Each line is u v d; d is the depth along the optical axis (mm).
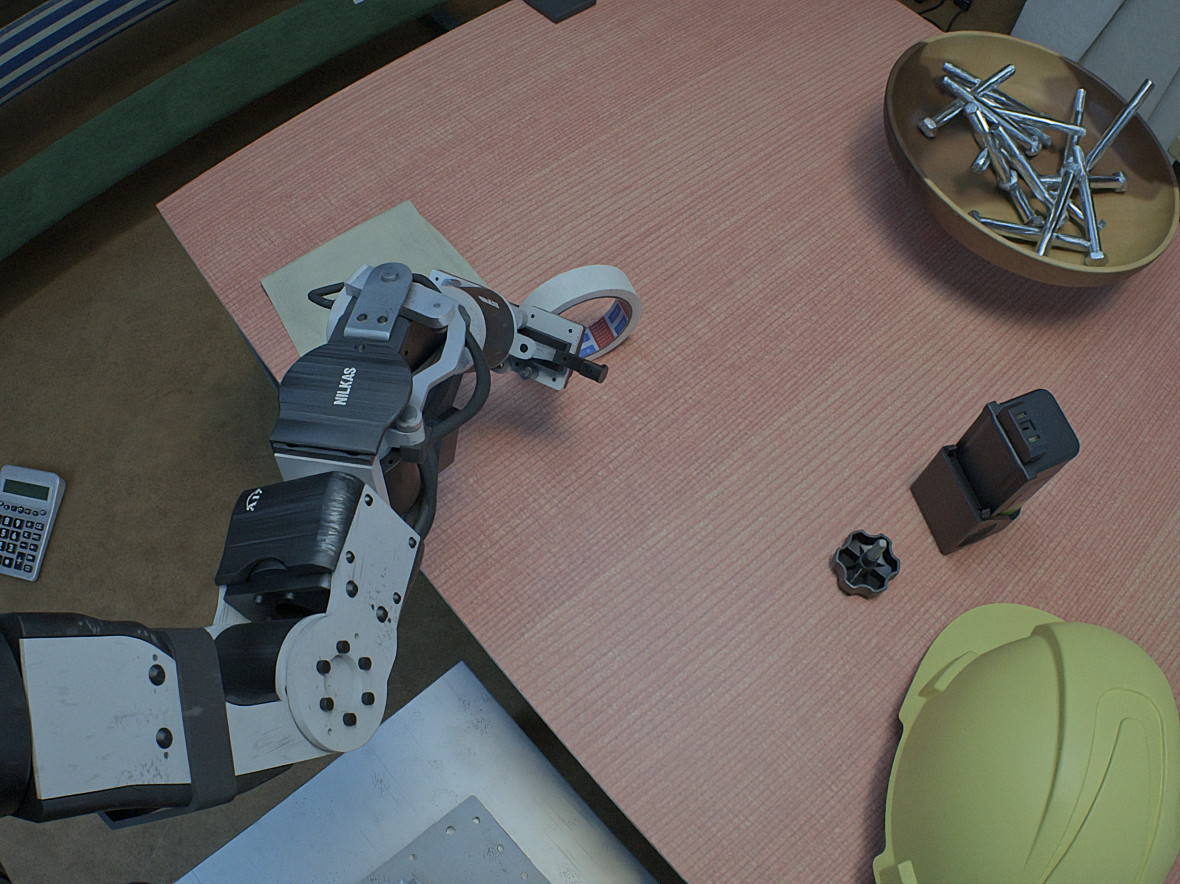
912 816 502
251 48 1463
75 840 1195
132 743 261
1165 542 659
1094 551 657
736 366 731
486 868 780
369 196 814
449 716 855
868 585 629
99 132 1379
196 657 294
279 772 320
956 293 767
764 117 860
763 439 702
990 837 439
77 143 1367
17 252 1717
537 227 795
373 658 373
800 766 591
